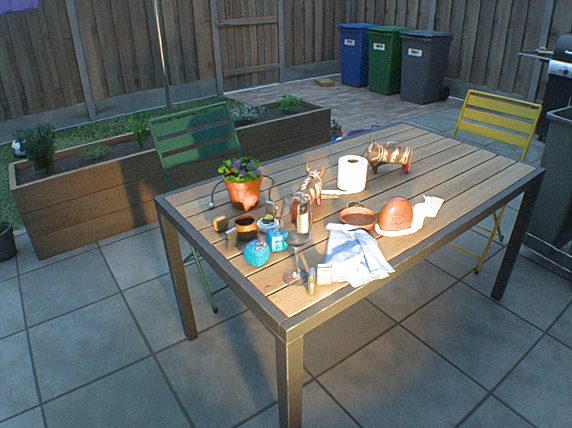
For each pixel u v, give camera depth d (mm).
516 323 1763
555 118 1724
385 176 1503
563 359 1554
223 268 1044
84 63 4442
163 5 4698
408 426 1360
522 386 1462
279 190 1423
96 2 4239
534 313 1809
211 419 1413
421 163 1604
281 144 3017
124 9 4484
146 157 2432
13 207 2866
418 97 5021
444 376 1540
